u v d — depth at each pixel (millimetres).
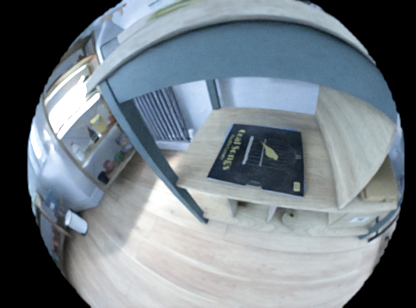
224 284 557
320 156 424
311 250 557
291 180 383
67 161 718
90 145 900
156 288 557
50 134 455
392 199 143
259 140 521
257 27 80
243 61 119
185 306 470
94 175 1061
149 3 108
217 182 450
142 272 634
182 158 558
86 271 542
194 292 538
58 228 571
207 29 95
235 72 132
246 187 417
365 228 384
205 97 818
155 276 618
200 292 536
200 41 109
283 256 593
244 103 770
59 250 424
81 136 851
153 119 967
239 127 598
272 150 475
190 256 700
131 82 176
